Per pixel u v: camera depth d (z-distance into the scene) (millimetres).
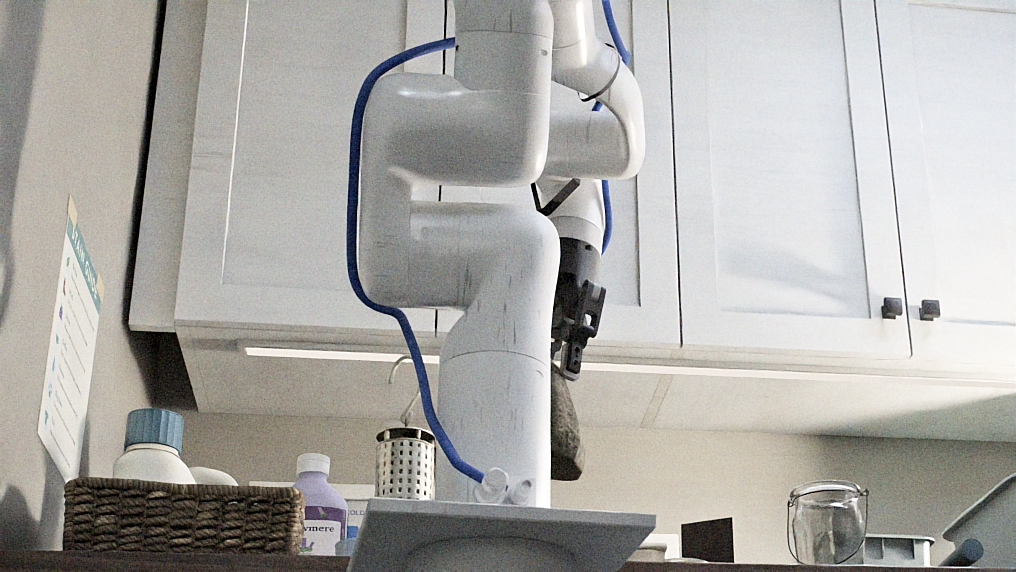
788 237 2262
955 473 2527
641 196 2228
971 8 2510
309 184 2132
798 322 2198
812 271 2247
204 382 2197
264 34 2213
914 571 1601
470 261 1257
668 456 2432
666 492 2406
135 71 2043
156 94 2151
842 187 2317
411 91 1240
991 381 2289
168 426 1804
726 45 2378
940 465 2527
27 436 1531
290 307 2044
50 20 1558
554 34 1467
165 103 2149
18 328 1478
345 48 2232
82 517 1483
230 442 2292
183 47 2190
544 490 1207
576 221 1647
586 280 1588
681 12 2375
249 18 2218
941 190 2354
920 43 2461
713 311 2177
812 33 2423
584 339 1581
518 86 1252
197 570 1447
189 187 2083
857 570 1588
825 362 2225
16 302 1467
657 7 2370
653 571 1541
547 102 1282
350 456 2322
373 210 1241
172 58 2179
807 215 2284
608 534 1147
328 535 1823
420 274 1254
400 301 1274
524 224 1274
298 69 2202
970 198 2359
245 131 2144
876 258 2270
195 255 2046
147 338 2224
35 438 1565
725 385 2290
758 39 2396
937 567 1608
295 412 2317
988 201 2364
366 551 1161
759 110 2342
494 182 1280
